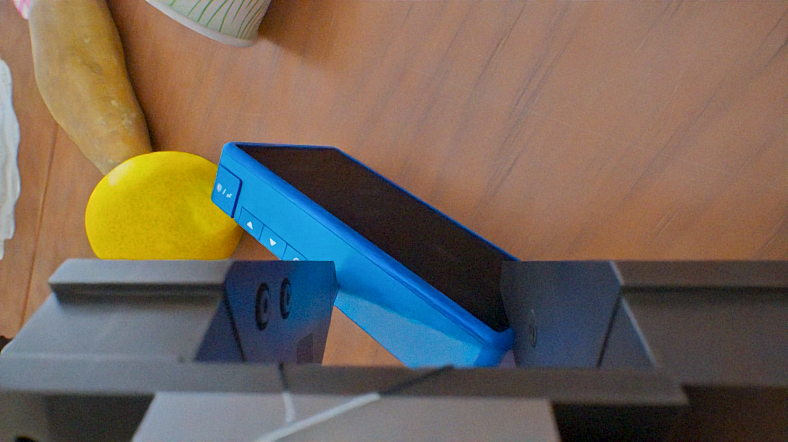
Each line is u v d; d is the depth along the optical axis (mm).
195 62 318
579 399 50
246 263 79
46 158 475
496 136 201
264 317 86
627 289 67
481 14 200
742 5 150
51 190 475
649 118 167
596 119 177
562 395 51
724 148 156
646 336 61
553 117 186
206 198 247
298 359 113
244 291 78
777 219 149
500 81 198
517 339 136
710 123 157
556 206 189
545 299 106
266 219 186
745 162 153
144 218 241
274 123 279
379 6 229
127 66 370
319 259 171
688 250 164
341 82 247
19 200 528
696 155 160
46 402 55
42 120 473
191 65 321
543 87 188
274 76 275
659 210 168
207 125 317
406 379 53
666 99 164
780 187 148
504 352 137
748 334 61
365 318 161
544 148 189
